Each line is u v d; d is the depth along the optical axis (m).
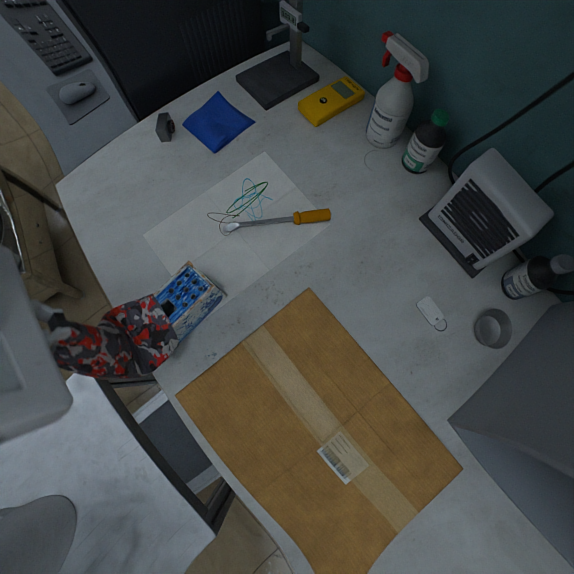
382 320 0.568
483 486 0.487
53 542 0.497
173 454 1.096
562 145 0.421
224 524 1.237
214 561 1.200
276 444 0.515
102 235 0.622
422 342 0.556
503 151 0.501
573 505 0.476
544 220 0.411
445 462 0.496
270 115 0.688
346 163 0.653
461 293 0.578
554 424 0.322
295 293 0.584
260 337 0.560
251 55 0.804
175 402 0.538
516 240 0.438
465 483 0.488
